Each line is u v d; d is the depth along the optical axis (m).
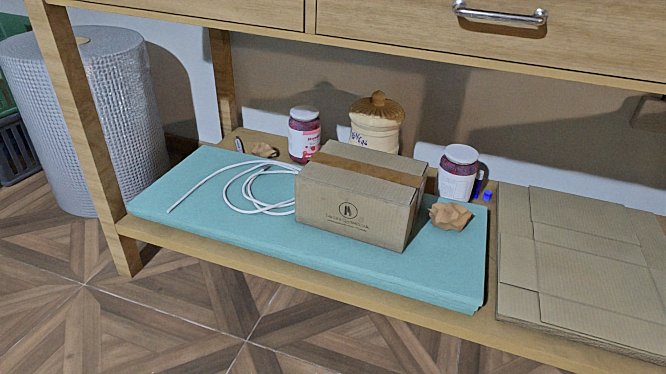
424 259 0.888
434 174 1.267
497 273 0.909
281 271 0.903
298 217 0.957
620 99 1.068
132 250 1.087
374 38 0.575
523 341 0.785
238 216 0.977
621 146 1.126
